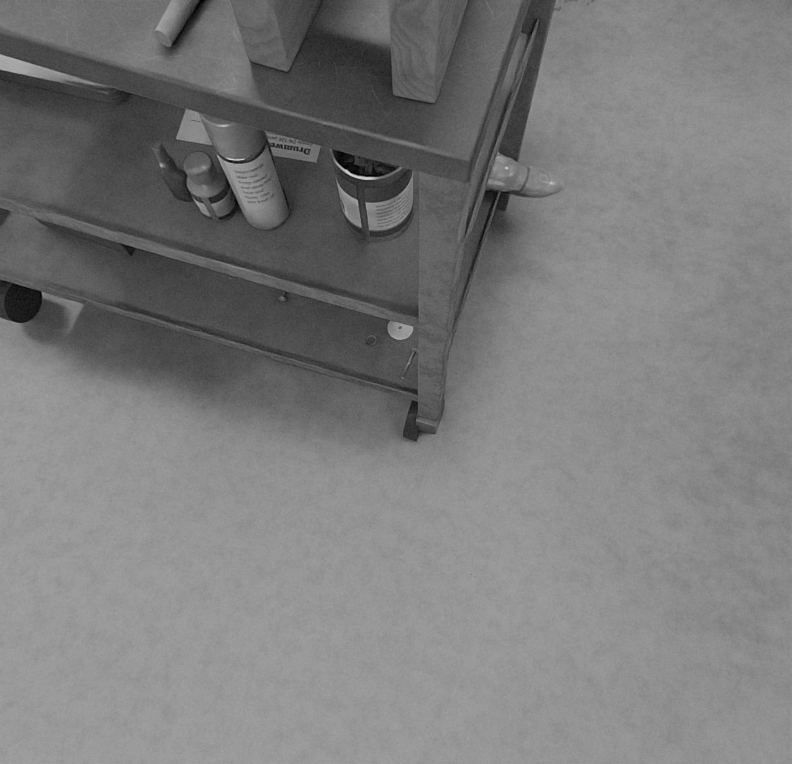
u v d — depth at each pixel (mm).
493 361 1336
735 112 1536
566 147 1518
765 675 1126
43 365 1353
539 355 1339
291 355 1172
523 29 994
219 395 1323
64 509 1249
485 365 1333
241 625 1168
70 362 1354
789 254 1405
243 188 802
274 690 1130
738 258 1405
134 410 1315
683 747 1092
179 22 513
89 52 516
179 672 1145
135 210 904
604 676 1128
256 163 767
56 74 983
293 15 488
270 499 1245
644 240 1427
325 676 1136
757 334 1343
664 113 1542
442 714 1112
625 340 1346
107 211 904
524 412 1296
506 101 957
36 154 937
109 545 1223
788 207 1445
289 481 1257
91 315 1392
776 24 1618
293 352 1174
